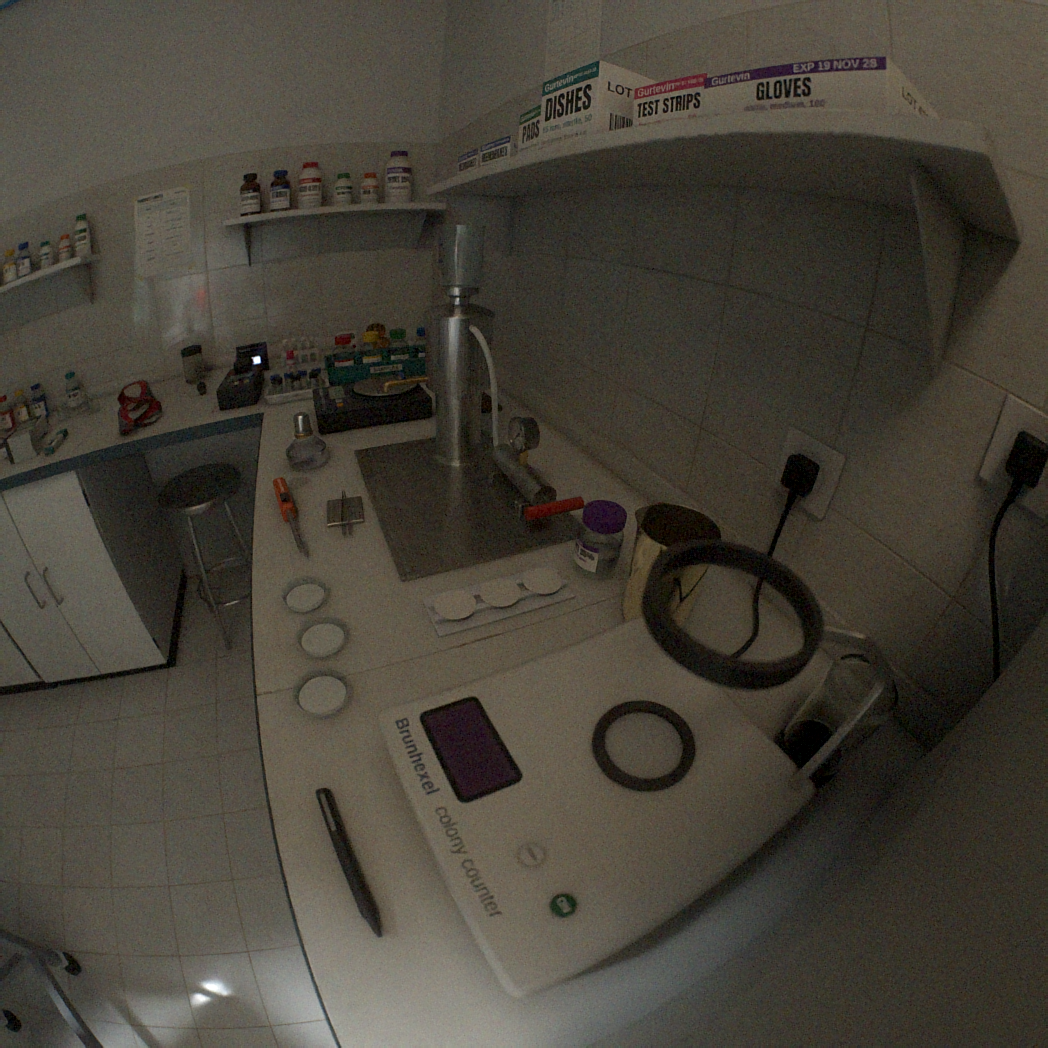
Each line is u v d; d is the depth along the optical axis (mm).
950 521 321
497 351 1214
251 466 1665
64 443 883
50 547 883
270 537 614
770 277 459
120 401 1076
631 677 369
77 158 743
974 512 294
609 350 786
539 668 375
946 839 106
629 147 363
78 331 1066
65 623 993
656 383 697
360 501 697
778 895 244
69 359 1090
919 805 186
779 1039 60
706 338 581
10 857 508
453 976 205
